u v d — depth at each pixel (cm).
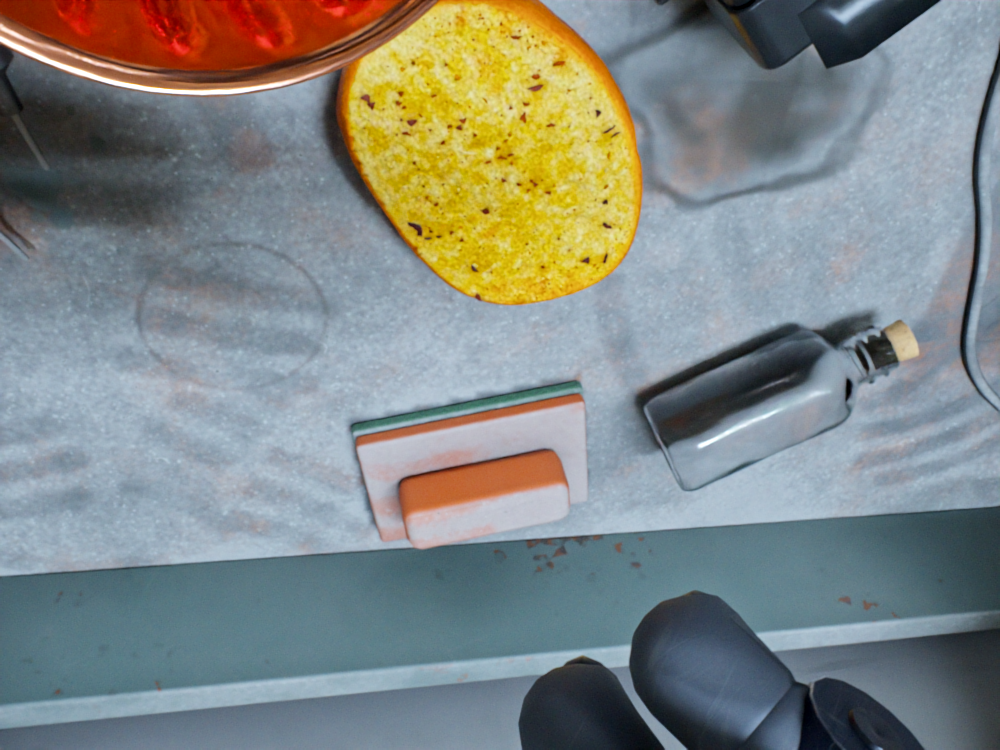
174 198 29.9
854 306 38.1
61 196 29.2
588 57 26.8
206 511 39.0
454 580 41.5
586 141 28.3
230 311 32.9
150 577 39.9
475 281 30.8
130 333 32.8
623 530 44.7
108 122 28.0
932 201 35.4
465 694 41.5
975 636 47.0
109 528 38.6
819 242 35.7
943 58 31.6
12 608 38.1
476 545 43.1
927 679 44.8
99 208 29.6
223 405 35.6
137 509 38.2
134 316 32.4
